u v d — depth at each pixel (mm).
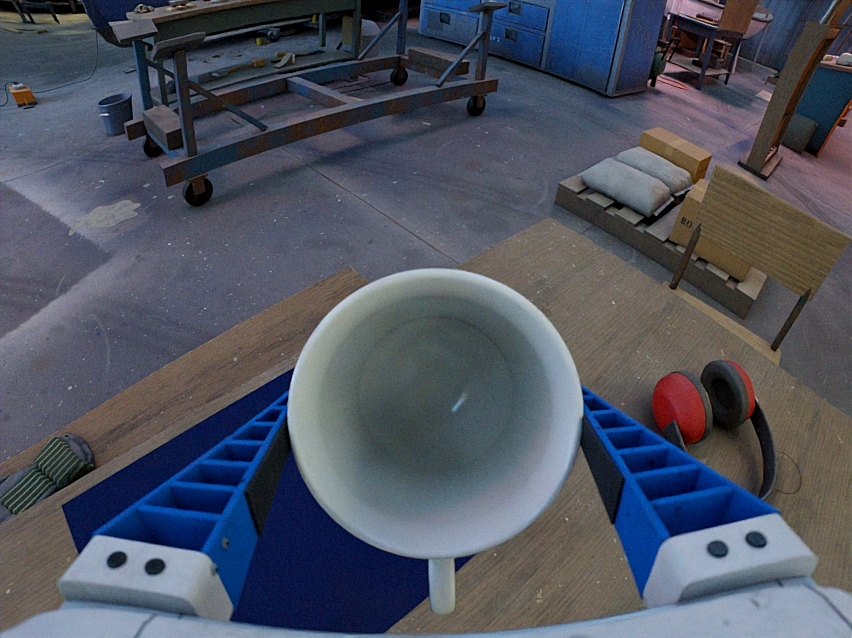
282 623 354
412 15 6637
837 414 566
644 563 87
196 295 1717
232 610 86
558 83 4216
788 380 612
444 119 3151
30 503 613
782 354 1735
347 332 147
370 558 412
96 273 1764
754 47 10056
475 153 2774
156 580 72
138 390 848
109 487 420
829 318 1963
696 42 8058
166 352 1502
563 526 448
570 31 3934
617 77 3904
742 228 1030
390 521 142
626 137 3320
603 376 599
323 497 134
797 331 1859
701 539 77
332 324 138
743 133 4145
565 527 447
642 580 87
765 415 561
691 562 73
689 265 1992
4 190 2266
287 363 574
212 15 2561
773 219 959
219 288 1755
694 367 621
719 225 1072
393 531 138
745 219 1013
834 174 3790
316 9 3067
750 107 5286
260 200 2230
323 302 1076
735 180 986
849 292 2171
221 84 2965
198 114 2618
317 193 2303
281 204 2212
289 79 2901
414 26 5849
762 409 569
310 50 3701
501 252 775
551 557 423
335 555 410
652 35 3943
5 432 1174
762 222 983
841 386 1616
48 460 670
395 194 2342
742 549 73
